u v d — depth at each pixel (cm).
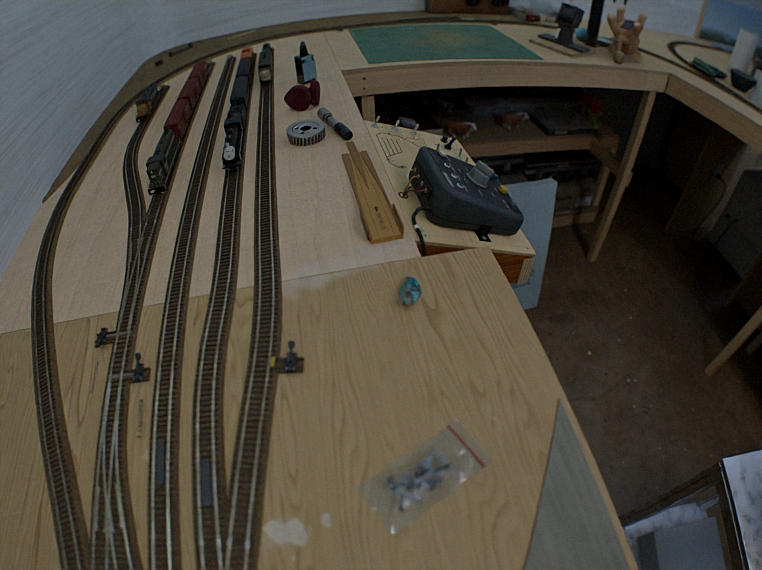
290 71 109.1
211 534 32.2
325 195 66.2
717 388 142.2
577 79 119.6
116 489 34.1
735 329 161.8
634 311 175.2
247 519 33.4
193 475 36.0
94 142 88.5
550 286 188.5
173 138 76.6
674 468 122.7
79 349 47.1
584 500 32.9
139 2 126.1
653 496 117.1
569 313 177.1
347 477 36.8
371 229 58.9
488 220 63.0
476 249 56.6
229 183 69.4
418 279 53.3
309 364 45.5
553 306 180.4
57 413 40.0
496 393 42.0
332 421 40.8
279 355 46.3
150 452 37.6
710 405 137.5
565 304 180.7
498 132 179.8
